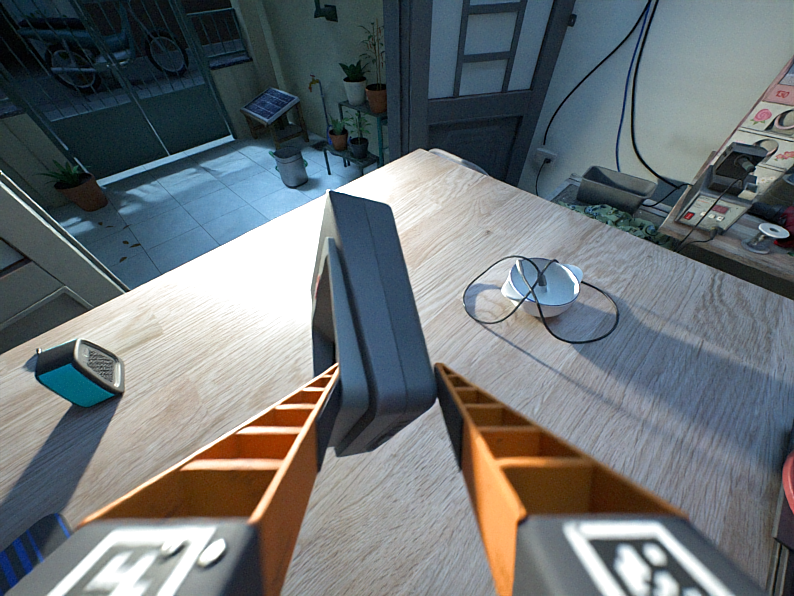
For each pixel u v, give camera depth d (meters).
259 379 0.530
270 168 2.827
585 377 0.515
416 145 1.466
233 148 3.130
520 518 0.056
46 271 0.740
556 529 0.054
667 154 1.366
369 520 0.396
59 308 0.801
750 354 0.534
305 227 0.810
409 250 0.738
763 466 0.423
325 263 0.196
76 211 2.446
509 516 0.060
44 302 0.755
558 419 0.472
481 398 0.118
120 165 2.731
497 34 1.216
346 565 0.368
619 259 0.698
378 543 0.381
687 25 1.124
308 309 0.628
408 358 0.143
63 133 2.390
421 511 0.401
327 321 0.233
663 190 1.449
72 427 0.485
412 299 0.167
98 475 0.439
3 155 2.156
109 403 0.509
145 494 0.064
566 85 1.485
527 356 0.544
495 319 0.598
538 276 0.610
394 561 0.370
